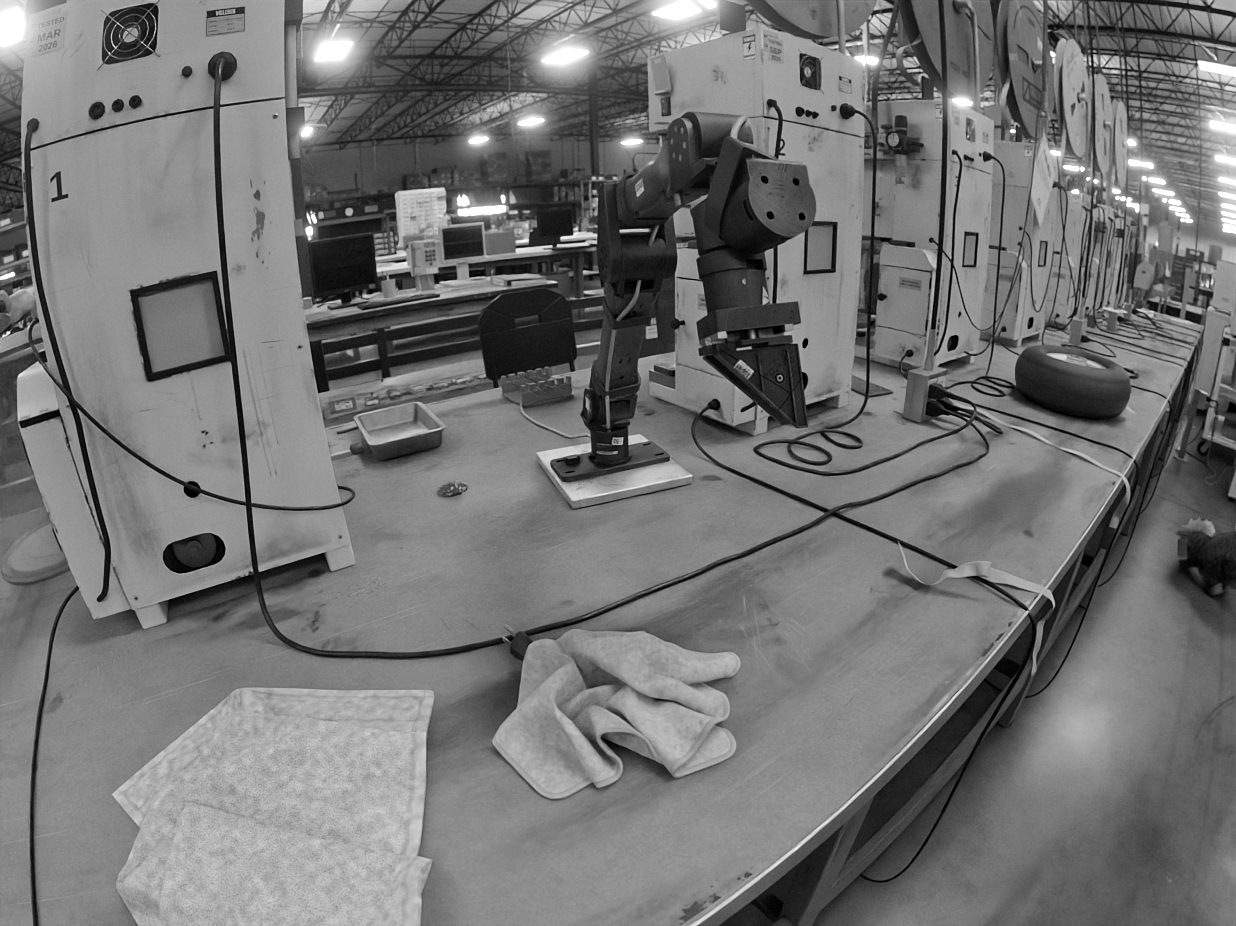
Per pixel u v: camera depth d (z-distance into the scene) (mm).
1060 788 1062
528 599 688
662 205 609
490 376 2102
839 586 688
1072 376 1169
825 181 1033
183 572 631
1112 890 771
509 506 902
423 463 1060
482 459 1069
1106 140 2442
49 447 475
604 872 371
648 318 790
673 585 708
